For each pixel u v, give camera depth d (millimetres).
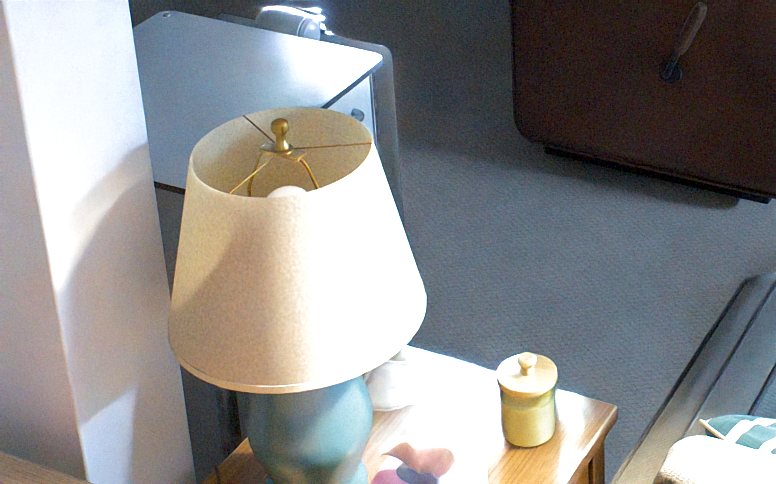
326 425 1936
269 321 1787
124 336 1921
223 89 2406
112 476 1942
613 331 3426
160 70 2459
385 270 1858
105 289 1875
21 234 1781
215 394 2299
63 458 1903
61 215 1785
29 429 1908
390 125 2669
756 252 3704
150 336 1968
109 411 1917
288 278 1781
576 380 3275
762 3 3579
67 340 1827
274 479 1981
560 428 2167
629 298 3535
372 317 1841
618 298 3534
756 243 3738
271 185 2009
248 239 1770
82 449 1884
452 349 3362
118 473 1952
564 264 3650
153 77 2438
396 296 1875
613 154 3898
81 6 1761
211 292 1798
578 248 3710
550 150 4088
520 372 2116
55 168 1764
